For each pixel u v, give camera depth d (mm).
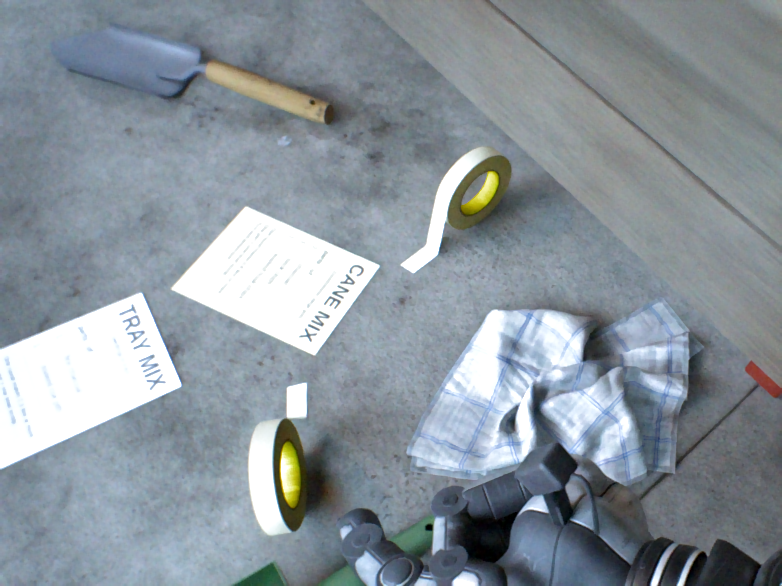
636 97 460
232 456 527
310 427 545
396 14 662
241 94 700
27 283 576
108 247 601
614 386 541
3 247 590
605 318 621
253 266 607
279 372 563
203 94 694
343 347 580
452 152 694
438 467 539
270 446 452
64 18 722
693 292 557
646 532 372
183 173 646
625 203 553
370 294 607
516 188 681
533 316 588
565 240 658
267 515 447
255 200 641
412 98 723
